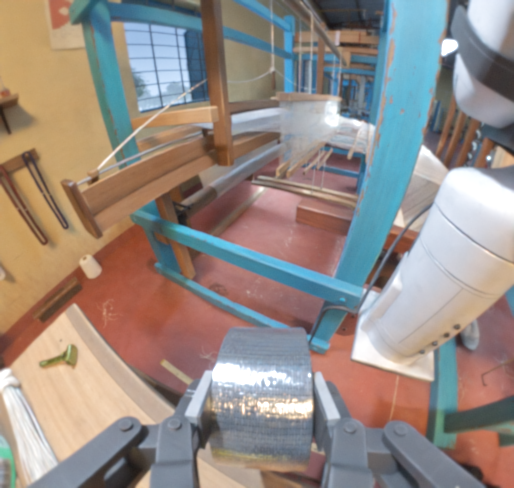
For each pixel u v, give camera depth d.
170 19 0.576
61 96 0.765
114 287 1.208
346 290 0.497
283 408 0.074
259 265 0.608
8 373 0.144
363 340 0.211
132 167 0.454
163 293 1.175
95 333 0.234
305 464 0.065
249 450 0.068
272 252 1.423
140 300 1.132
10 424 0.110
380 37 1.122
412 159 0.275
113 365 0.202
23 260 0.850
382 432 0.051
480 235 0.082
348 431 0.051
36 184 0.790
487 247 0.079
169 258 1.122
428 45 0.159
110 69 0.493
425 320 0.133
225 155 0.730
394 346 0.172
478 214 0.081
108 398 0.170
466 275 0.096
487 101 0.056
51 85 0.684
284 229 1.622
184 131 0.930
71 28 0.591
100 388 0.177
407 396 0.642
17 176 0.713
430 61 0.172
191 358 0.872
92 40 0.389
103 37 0.409
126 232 1.565
